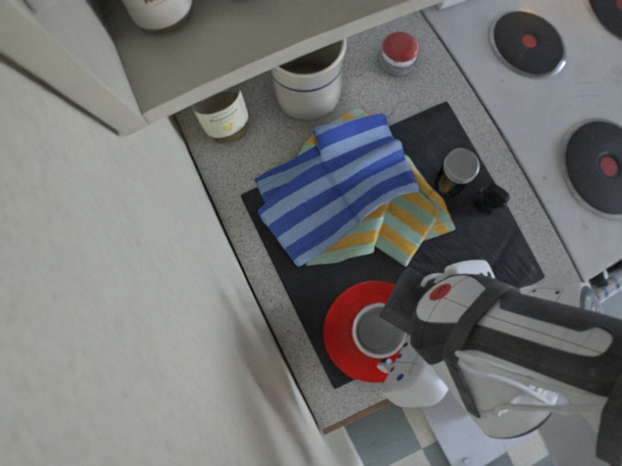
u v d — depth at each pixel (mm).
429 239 835
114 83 276
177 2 317
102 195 244
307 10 347
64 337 137
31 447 95
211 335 351
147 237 301
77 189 209
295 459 426
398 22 927
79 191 211
